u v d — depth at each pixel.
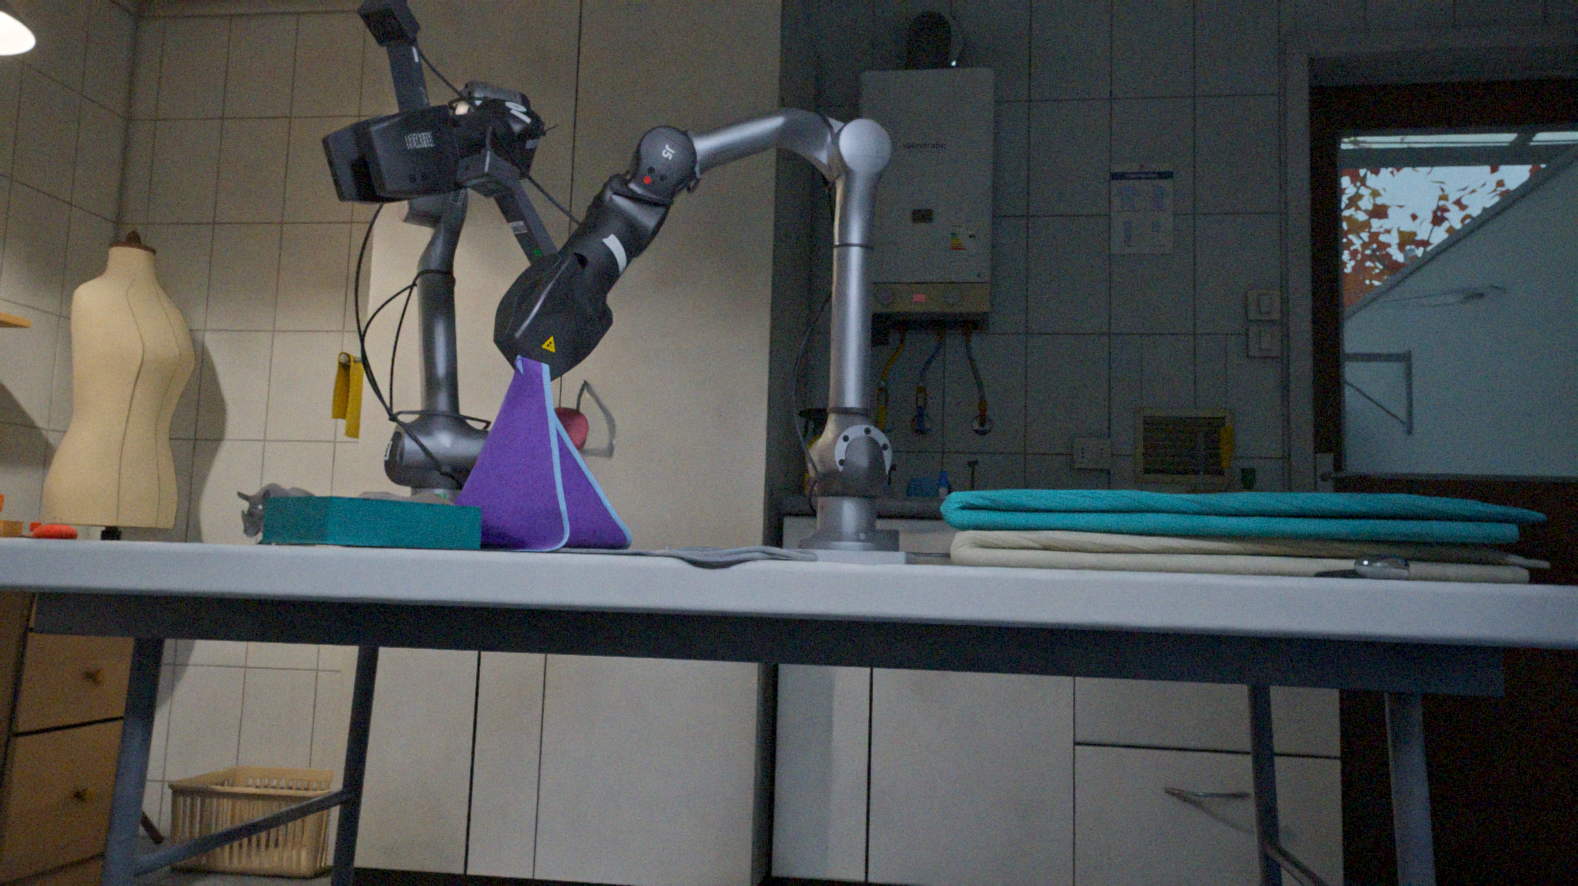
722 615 0.856
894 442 3.057
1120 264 3.029
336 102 3.387
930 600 0.830
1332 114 3.155
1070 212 3.062
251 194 3.390
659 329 2.572
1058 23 3.124
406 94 1.227
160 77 3.475
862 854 2.446
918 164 2.921
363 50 3.395
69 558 0.924
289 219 3.366
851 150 1.351
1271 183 3.001
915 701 2.467
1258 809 1.263
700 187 2.596
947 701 2.458
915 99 2.941
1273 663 0.829
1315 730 2.354
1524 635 0.775
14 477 3.084
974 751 2.439
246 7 3.447
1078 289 3.037
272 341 3.331
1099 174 3.063
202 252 3.391
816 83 3.195
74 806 2.503
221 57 3.454
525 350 1.133
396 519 0.990
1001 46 3.138
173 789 2.870
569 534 1.129
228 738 3.214
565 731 2.500
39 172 3.151
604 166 2.633
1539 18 2.957
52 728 2.693
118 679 2.622
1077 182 3.069
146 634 0.948
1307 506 0.947
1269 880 1.250
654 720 2.477
